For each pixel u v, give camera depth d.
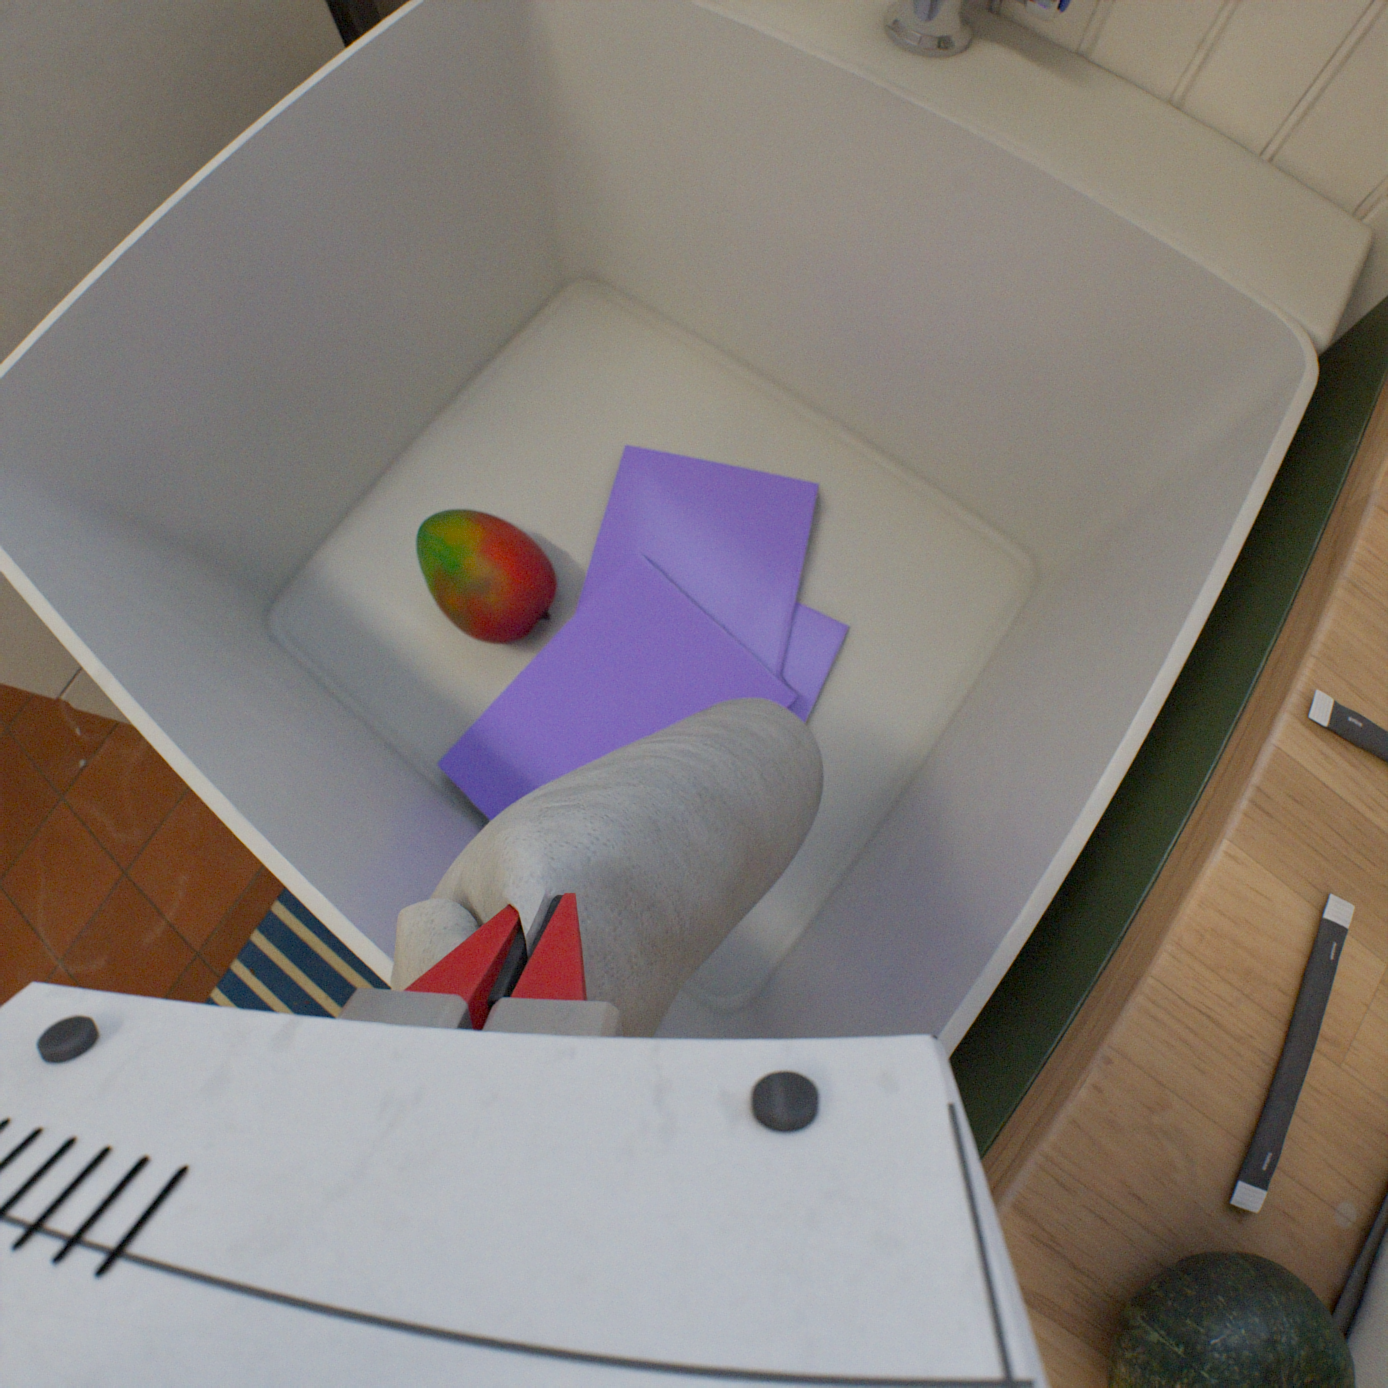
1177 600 0.316
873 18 0.389
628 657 0.584
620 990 0.160
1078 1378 0.198
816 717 0.602
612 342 0.692
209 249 0.401
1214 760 0.278
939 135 0.378
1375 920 0.230
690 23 0.409
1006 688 0.501
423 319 0.585
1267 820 0.240
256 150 0.386
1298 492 0.348
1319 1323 0.163
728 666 0.580
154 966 1.100
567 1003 0.091
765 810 0.278
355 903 0.291
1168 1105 0.218
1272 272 0.339
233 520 0.543
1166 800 0.296
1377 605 0.258
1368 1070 0.217
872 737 0.597
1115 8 0.352
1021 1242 0.210
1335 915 0.226
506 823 0.170
